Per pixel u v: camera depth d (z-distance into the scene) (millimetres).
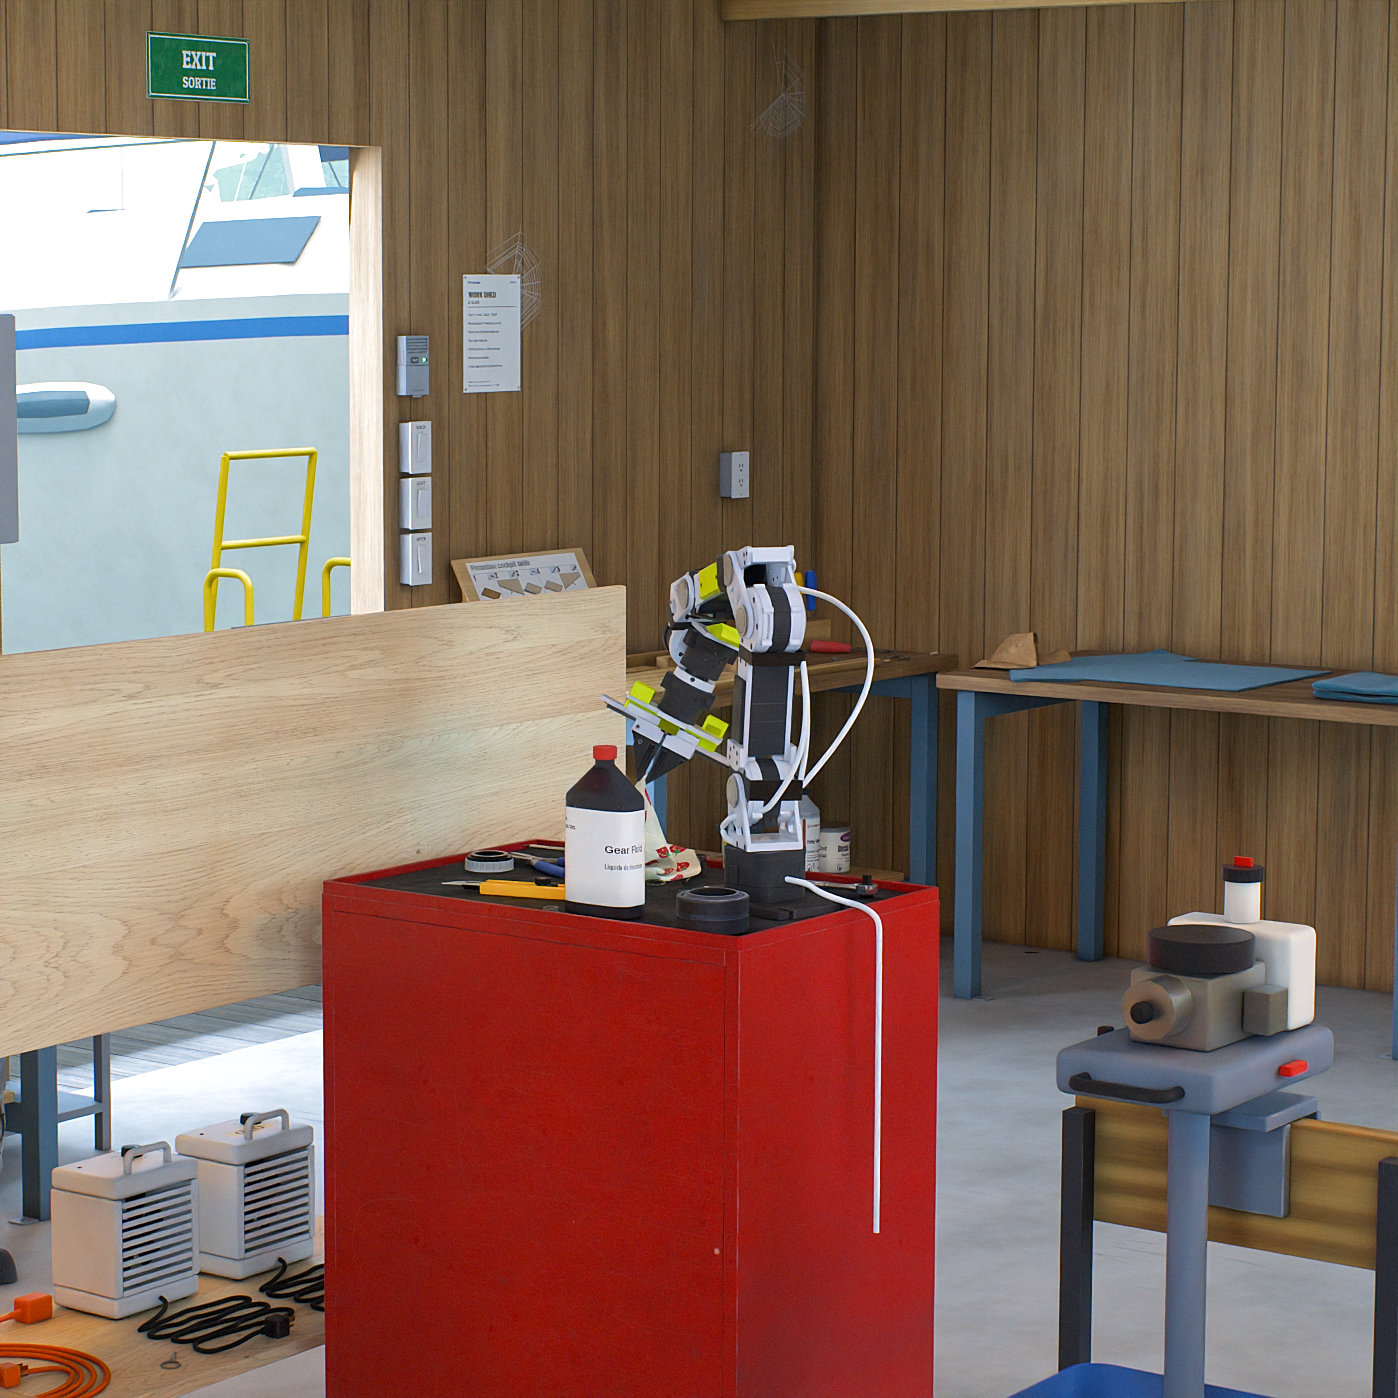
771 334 9624
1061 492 9399
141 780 4667
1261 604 9090
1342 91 8838
